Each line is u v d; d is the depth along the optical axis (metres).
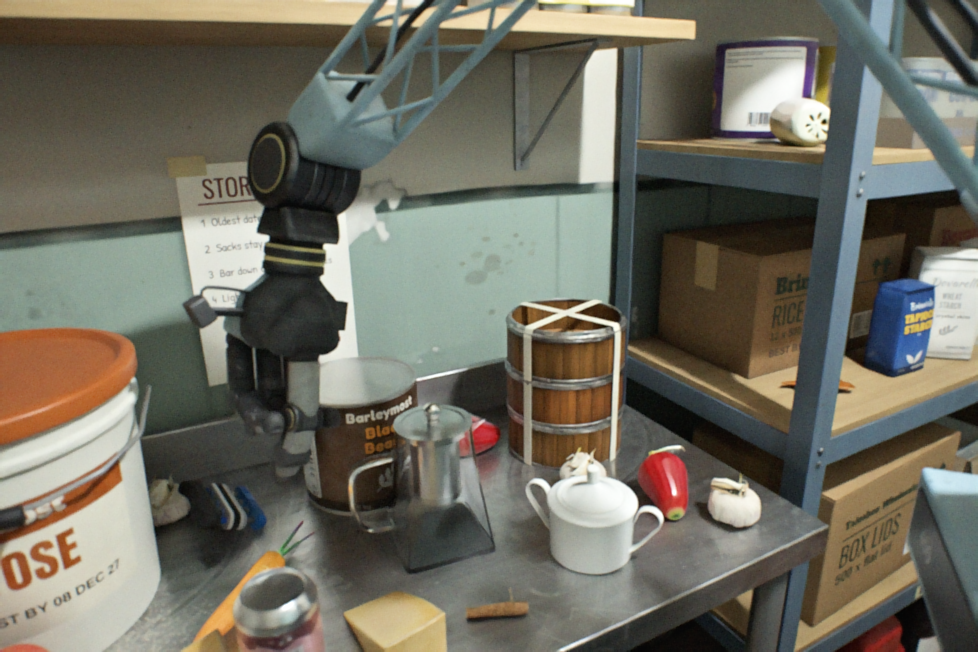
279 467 0.626
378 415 0.774
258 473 0.900
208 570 0.709
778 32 1.212
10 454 0.501
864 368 1.059
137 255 0.809
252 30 0.648
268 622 0.491
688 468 0.893
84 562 0.568
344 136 0.555
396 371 0.858
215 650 0.535
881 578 1.112
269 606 0.503
